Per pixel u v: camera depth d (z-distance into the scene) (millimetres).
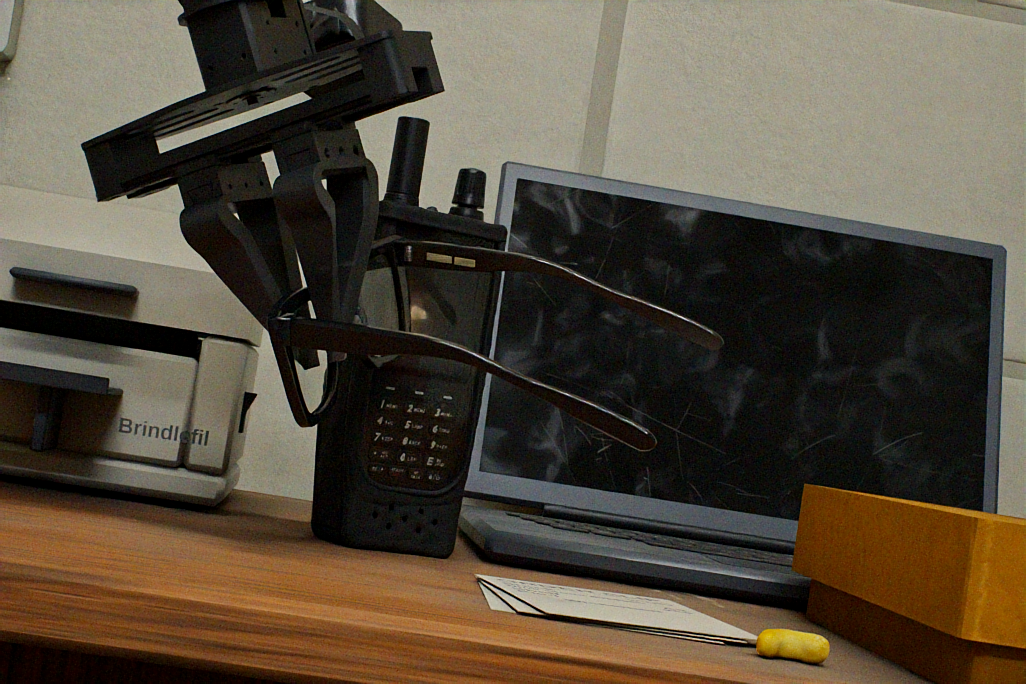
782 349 1207
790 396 1198
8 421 963
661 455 1174
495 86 1273
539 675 649
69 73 1248
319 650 642
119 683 1186
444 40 1271
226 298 975
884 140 1294
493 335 1185
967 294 1236
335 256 787
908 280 1234
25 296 966
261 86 793
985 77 1302
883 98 1295
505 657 648
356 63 809
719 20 1286
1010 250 1301
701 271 1216
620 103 1279
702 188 1283
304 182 773
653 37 1282
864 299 1225
